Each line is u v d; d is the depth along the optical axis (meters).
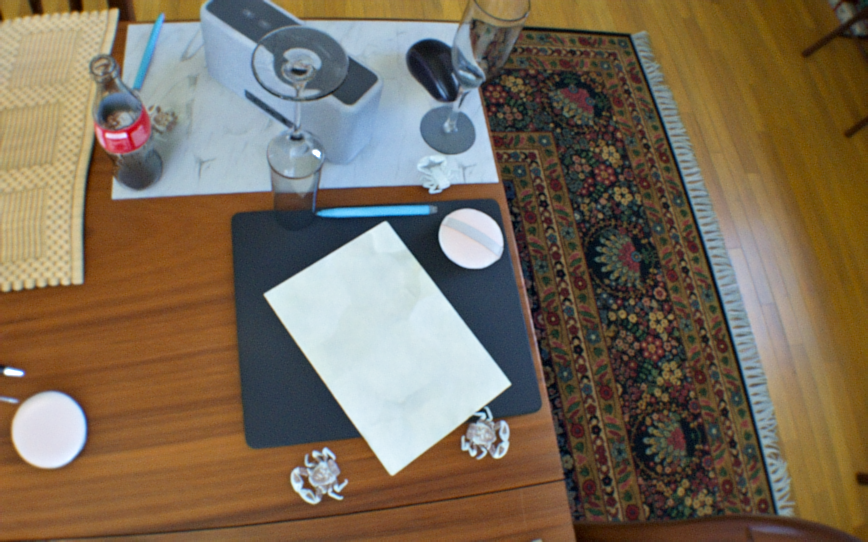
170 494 0.528
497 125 1.682
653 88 1.870
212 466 0.545
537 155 1.671
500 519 0.580
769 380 1.562
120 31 0.703
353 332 0.618
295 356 0.597
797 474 1.473
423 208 0.678
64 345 0.556
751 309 1.636
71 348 0.556
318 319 0.616
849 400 1.595
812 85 2.082
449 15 1.815
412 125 0.731
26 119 0.631
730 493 1.412
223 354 0.587
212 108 0.685
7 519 0.485
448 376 0.621
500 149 1.653
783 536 0.554
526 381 0.636
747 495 1.419
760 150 1.881
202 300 0.603
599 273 1.571
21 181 0.603
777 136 1.927
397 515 0.563
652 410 1.456
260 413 0.570
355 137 0.646
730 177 1.805
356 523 0.553
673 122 1.839
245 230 0.636
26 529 0.486
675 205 1.708
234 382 0.579
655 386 1.482
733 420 1.490
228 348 0.590
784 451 1.492
